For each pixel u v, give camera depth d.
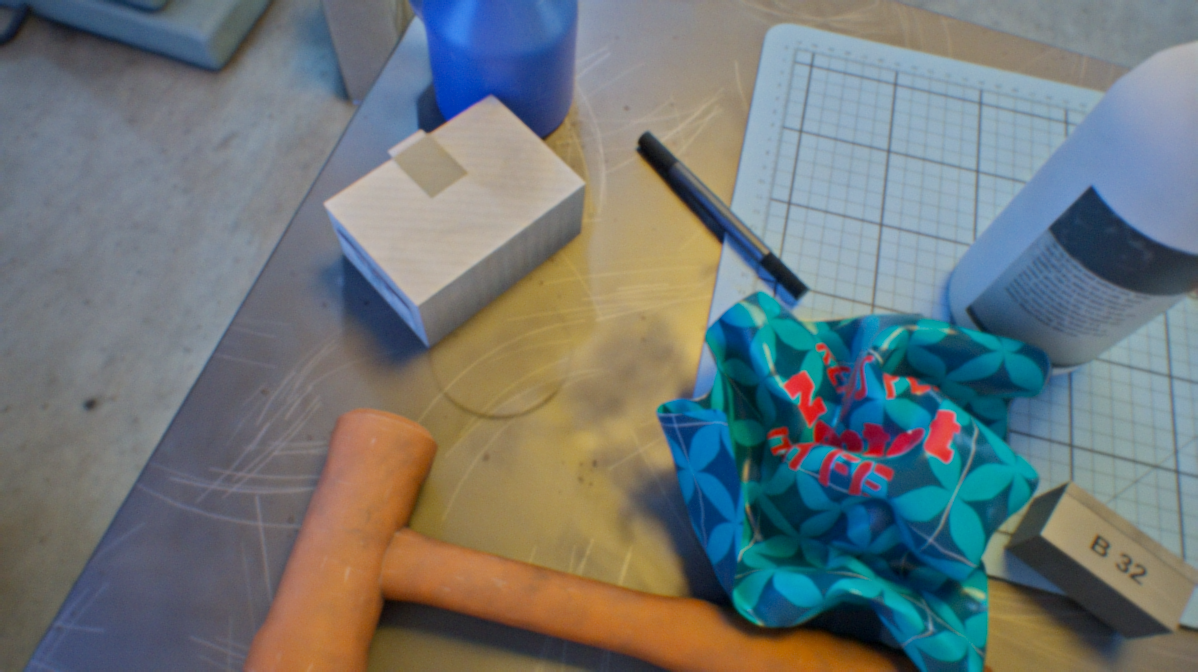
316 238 0.433
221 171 1.489
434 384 0.402
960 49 0.514
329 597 0.318
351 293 0.420
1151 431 0.407
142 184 1.469
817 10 0.522
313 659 0.307
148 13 1.510
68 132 1.508
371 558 0.329
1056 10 1.776
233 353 0.403
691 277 0.435
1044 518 0.359
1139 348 0.427
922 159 0.471
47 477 1.242
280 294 0.418
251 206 1.461
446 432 0.392
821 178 0.462
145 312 1.364
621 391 0.405
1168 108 0.287
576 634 0.333
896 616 0.318
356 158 0.456
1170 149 0.286
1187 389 0.418
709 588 0.368
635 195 0.455
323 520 0.331
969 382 0.360
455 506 0.377
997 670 0.359
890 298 0.431
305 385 0.398
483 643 0.353
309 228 0.435
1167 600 0.342
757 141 0.471
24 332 1.338
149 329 1.352
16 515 1.216
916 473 0.315
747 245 0.430
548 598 0.334
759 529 0.374
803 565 0.353
